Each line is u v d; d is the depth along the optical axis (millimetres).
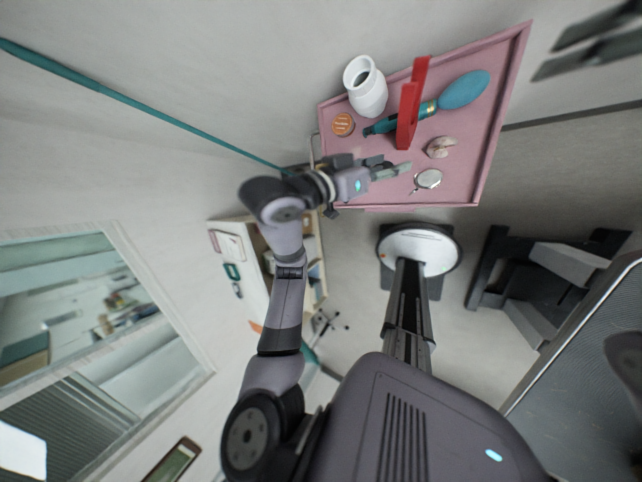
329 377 2729
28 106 426
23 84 352
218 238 920
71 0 216
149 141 701
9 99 396
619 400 382
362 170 198
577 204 792
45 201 545
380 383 254
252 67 340
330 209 274
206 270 1014
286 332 300
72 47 278
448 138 326
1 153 480
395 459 181
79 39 265
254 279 969
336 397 249
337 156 193
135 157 708
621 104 589
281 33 274
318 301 1828
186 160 865
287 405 231
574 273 647
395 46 310
